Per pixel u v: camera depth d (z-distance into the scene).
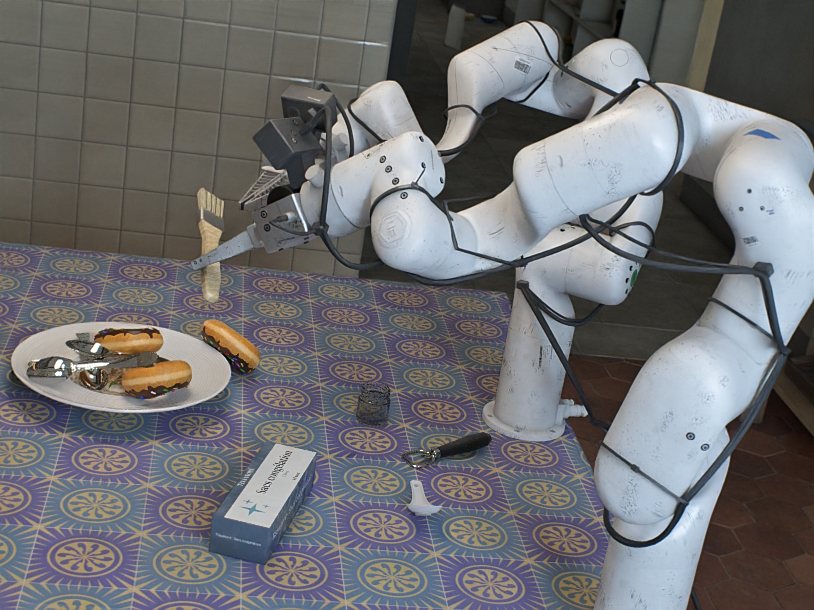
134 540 1.612
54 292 2.288
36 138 3.997
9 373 1.978
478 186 6.180
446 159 1.936
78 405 1.811
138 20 3.906
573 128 1.332
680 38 7.075
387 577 1.617
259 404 2.003
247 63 3.984
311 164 1.511
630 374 4.345
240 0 3.917
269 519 1.602
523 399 2.014
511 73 1.974
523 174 1.337
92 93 3.967
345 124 1.925
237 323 2.278
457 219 1.448
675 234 5.915
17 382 1.955
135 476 1.753
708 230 6.050
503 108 7.830
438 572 1.643
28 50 3.903
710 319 1.334
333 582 1.590
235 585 1.555
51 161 4.027
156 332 1.956
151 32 3.922
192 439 1.870
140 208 4.107
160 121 4.018
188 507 1.700
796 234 1.238
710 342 1.293
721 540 3.410
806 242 1.243
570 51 8.255
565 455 1.992
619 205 1.949
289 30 3.963
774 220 1.235
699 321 1.358
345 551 1.657
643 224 1.924
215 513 1.597
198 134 4.045
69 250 2.485
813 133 3.737
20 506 1.646
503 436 2.021
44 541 1.582
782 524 3.538
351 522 1.724
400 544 1.691
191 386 1.943
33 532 1.597
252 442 1.887
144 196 4.095
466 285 4.907
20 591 1.484
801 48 5.311
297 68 4.005
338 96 4.049
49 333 2.018
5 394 1.915
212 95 4.007
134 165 4.058
